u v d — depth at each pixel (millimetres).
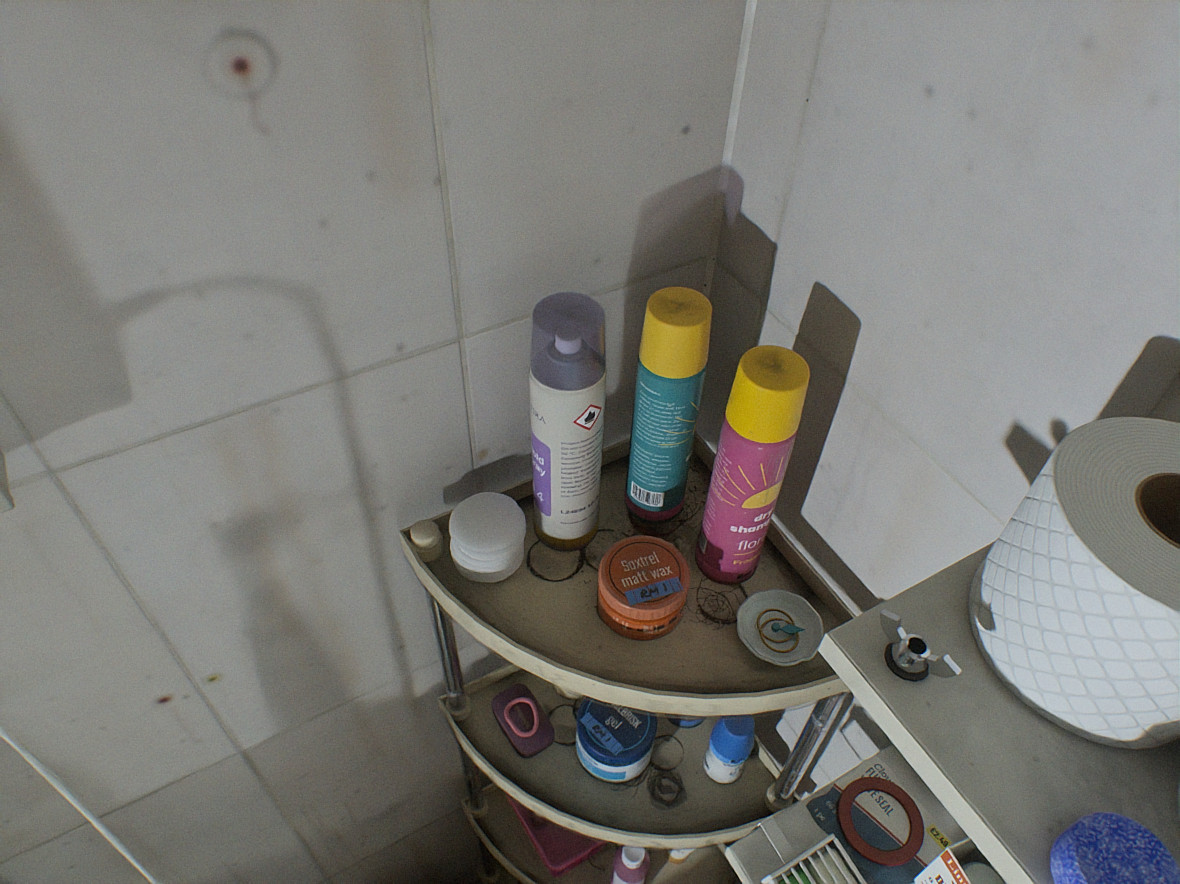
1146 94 358
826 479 660
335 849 1097
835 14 491
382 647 836
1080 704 361
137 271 465
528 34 486
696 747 900
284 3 413
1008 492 501
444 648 804
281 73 434
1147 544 327
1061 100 391
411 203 522
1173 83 347
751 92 580
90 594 602
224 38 410
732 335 707
